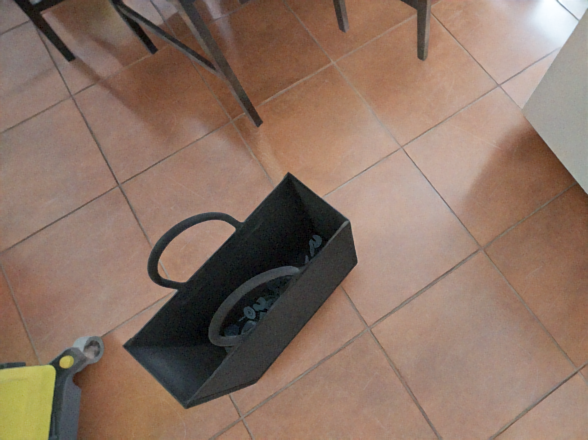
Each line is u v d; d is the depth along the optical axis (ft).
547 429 2.692
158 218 3.234
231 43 3.739
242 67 3.653
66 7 3.929
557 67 2.662
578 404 2.732
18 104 3.605
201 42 2.582
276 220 2.328
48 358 2.932
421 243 3.107
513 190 3.216
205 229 3.194
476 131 3.386
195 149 3.414
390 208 3.202
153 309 3.015
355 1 3.847
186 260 3.121
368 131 3.417
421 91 3.521
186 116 3.514
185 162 3.380
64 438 2.536
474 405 2.749
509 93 3.490
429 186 3.248
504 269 3.027
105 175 3.365
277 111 3.503
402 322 2.931
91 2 3.939
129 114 3.538
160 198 3.287
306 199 2.240
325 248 1.983
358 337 2.912
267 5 3.864
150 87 3.617
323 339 2.912
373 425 2.732
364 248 3.109
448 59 3.614
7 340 2.979
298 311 2.438
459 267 3.040
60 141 3.476
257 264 2.547
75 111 3.564
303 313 2.612
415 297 2.985
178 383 1.896
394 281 3.024
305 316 2.742
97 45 3.777
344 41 3.710
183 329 2.257
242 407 2.789
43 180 3.368
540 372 2.799
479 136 3.371
